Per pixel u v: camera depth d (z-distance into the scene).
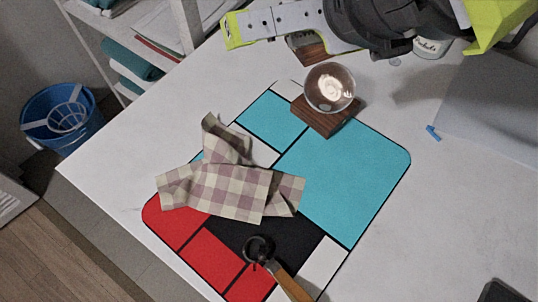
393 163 0.508
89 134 1.393
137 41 0.870
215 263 0.434
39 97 1.414
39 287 1.271
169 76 0.598
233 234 0.453
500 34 0.140
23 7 1.207
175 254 0.443
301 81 0.593
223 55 0.625
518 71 0.604
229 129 0.536
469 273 0.432
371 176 0.497
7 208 1.346
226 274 0.428
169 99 0.572
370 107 0.565
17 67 1.298
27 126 1.311
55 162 1.538
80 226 1.388
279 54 0.626
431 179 0.498
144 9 0.933
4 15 1.171
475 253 0.445
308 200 0.478
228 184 0.460
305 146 0.523
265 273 0.428
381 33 0.189
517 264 0.438
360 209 0.472
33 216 1.410
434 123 0.542
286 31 0.219
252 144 0.524
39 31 1.295
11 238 1.363
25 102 1.398
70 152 1.414
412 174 0.502
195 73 0.602
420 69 0.608
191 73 0.602
